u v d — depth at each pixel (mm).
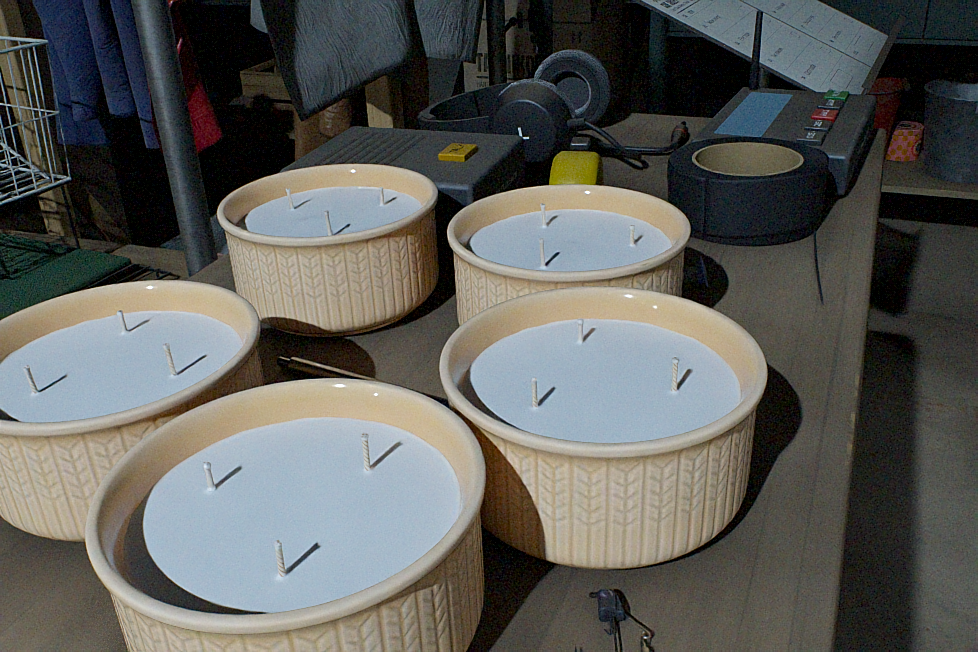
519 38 2619
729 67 3166
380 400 384
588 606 368
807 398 495
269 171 3487
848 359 529
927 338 2254
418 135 773
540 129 810
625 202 579
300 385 390
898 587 1527
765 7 1277
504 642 354
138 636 297
